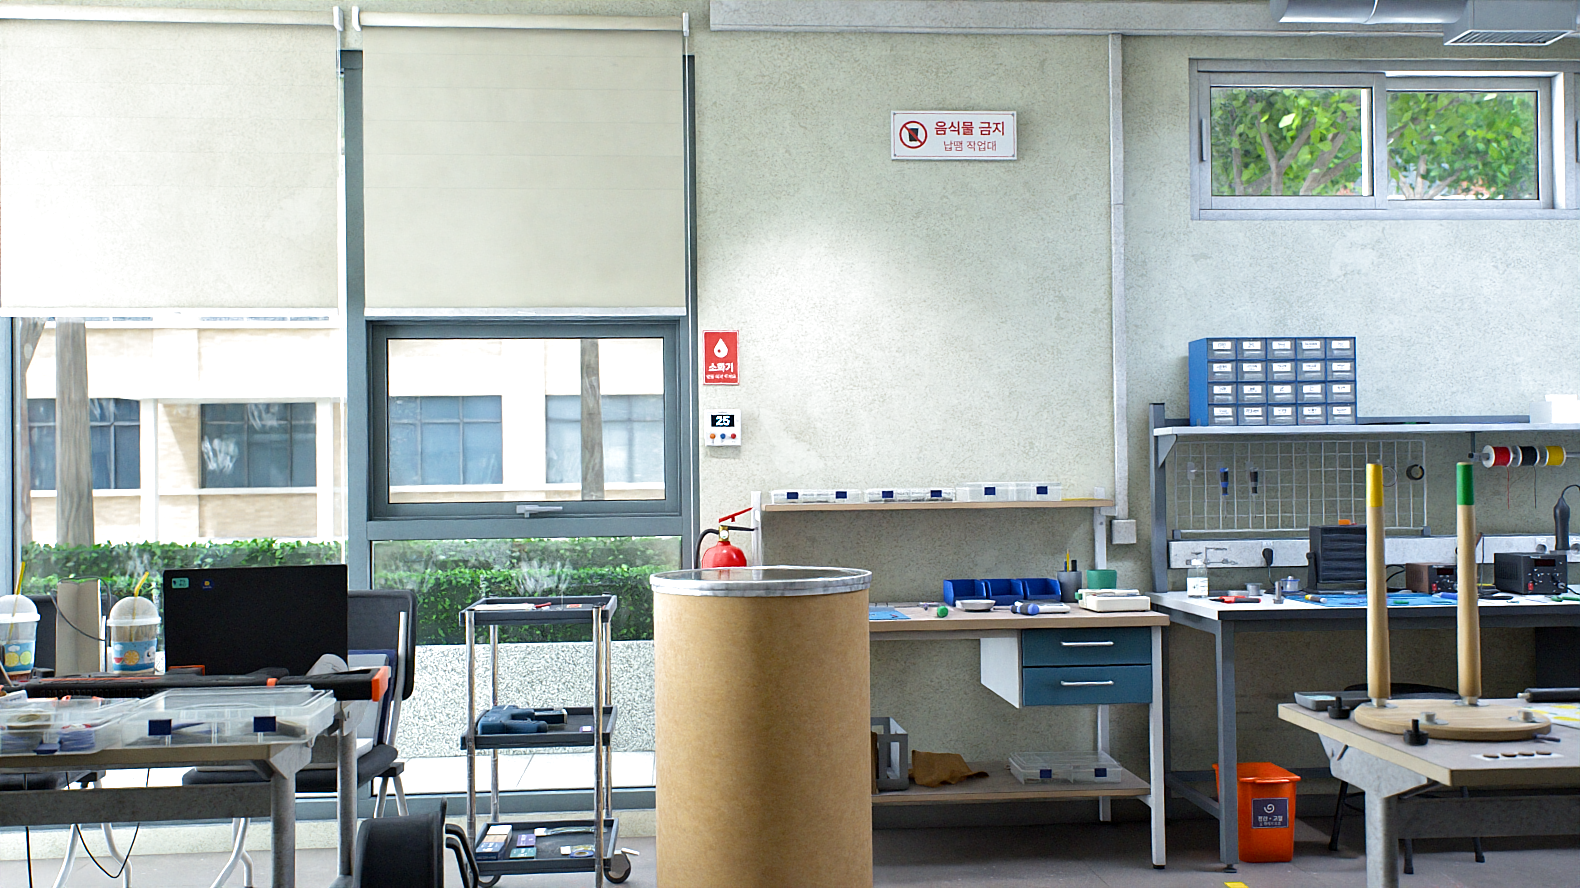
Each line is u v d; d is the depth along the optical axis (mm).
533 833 4011
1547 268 4891
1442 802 2384
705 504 4652
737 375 4664
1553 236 4894
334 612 3125
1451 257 4865
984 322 4735
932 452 4714
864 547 4691
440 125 4588
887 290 4711
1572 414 4678
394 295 4565
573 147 4620
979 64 4747
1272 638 4795
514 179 4602
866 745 3621
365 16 4534
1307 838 4509
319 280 4547
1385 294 4845
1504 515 4865
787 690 3442
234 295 4526
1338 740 2437
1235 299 4803
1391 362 4842
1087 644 4124
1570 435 4888
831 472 4686
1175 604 4452
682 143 4648
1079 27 4726
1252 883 4023
